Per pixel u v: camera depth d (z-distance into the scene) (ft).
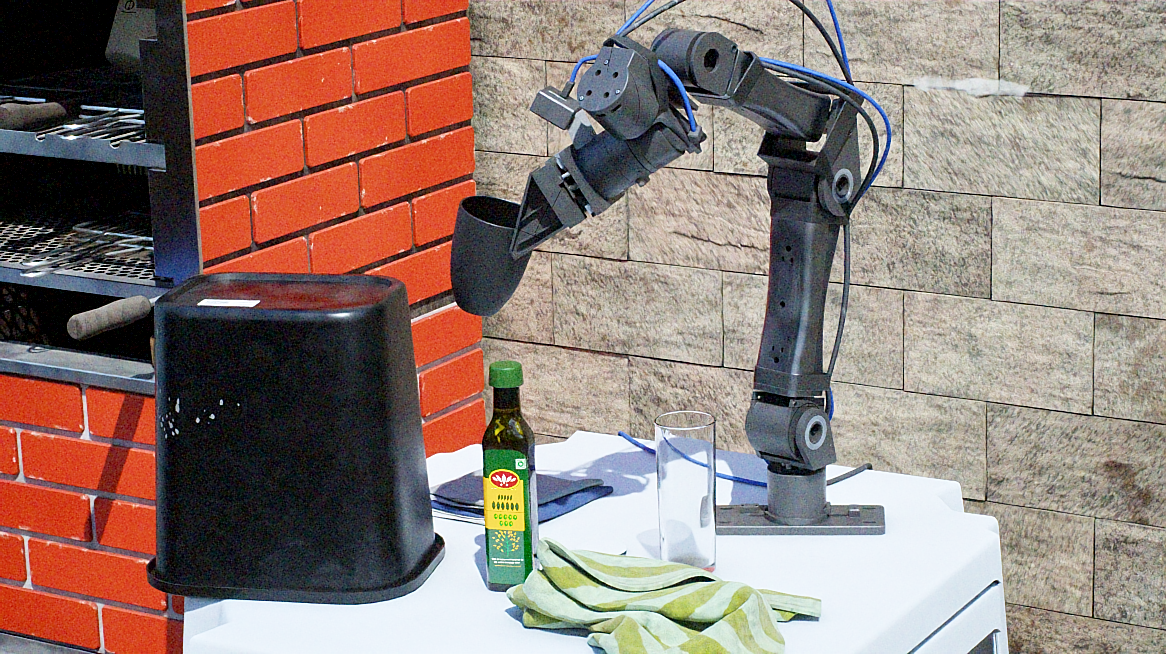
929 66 10.401
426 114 11.131
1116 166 10.097
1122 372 10.269
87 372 10.411
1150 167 10.031
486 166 11.562
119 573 10.585
